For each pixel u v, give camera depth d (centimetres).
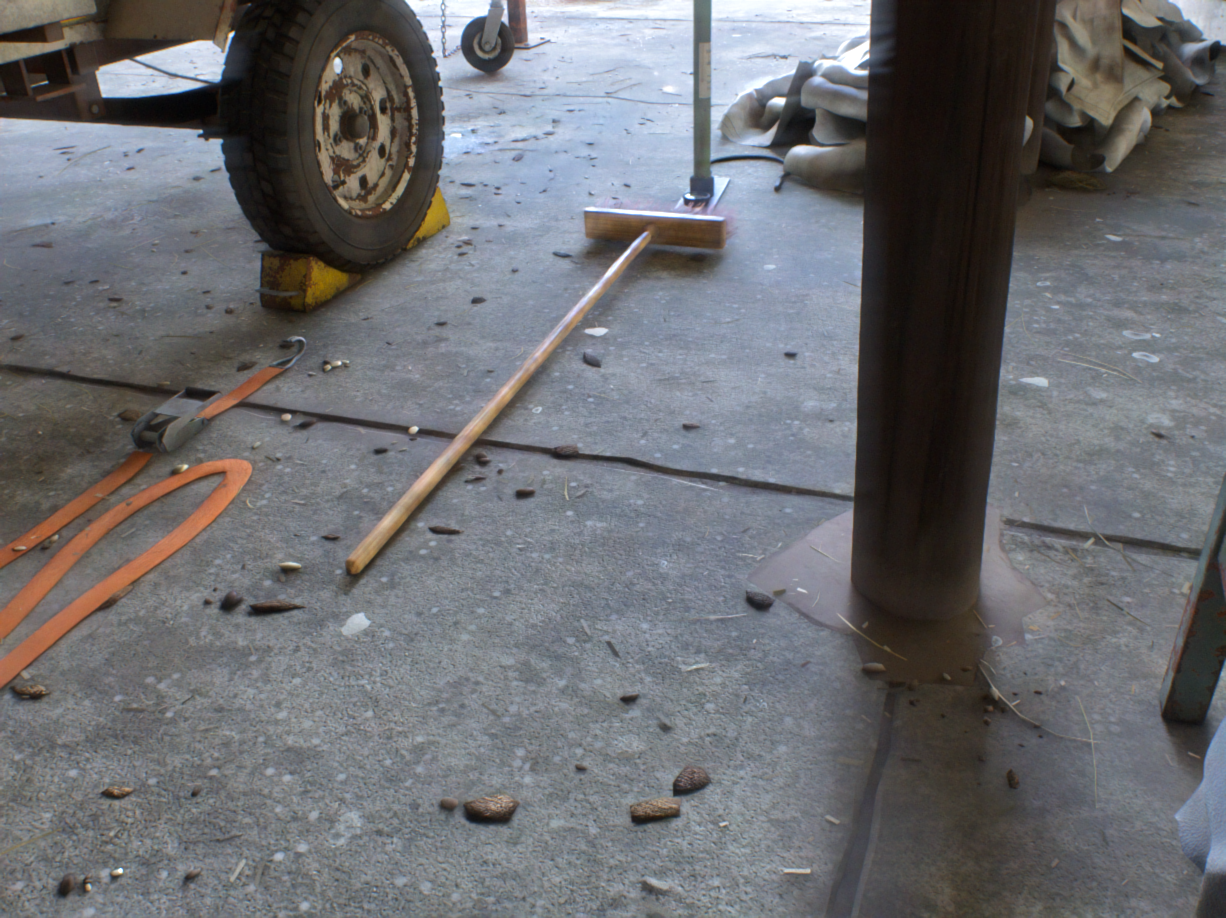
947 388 106.4
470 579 131.0
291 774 104.7
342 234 208.0
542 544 136.9
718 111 335.6
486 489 148.7
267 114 187.5
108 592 130.8
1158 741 104.0
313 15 189.9
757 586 127.7
